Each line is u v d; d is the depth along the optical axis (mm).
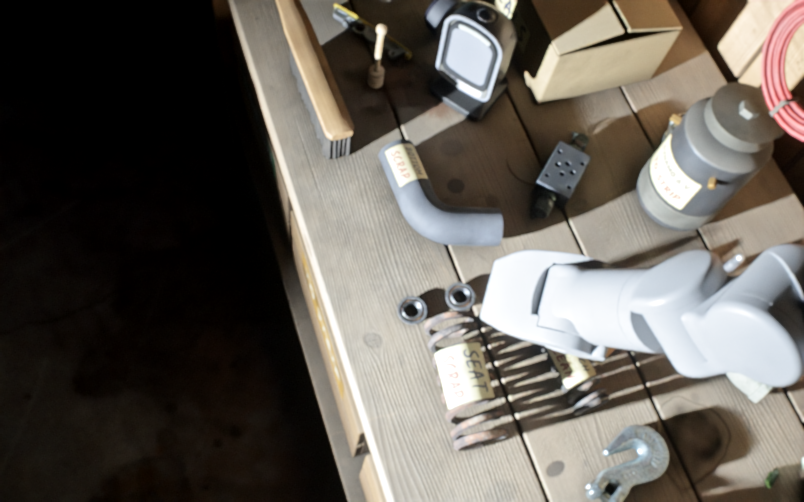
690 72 1099
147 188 1873
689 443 864
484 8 902
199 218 1855
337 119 916
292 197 959
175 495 1581
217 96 2010
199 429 1644
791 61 1006
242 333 1745
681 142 872
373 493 1176
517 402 861
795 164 1047
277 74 1014
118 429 1625
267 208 1508
